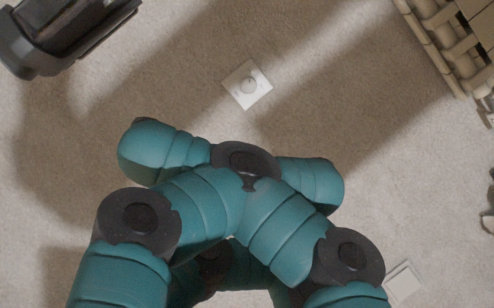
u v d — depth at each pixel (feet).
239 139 3.875
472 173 4.172
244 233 0.415
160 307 0.326
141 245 0.339
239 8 3.656
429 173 4.124
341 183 0.466
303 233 0.401
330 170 0.465
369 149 4.015
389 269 4.282
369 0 3.749
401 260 4.277
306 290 0.401
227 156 0.429
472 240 4.319
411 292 4.288
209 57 3.711
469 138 4.096
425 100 3.977
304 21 3.730
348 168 4.030
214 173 0.410
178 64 3.696
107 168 3.808
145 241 0.344
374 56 3.850
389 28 3.814
